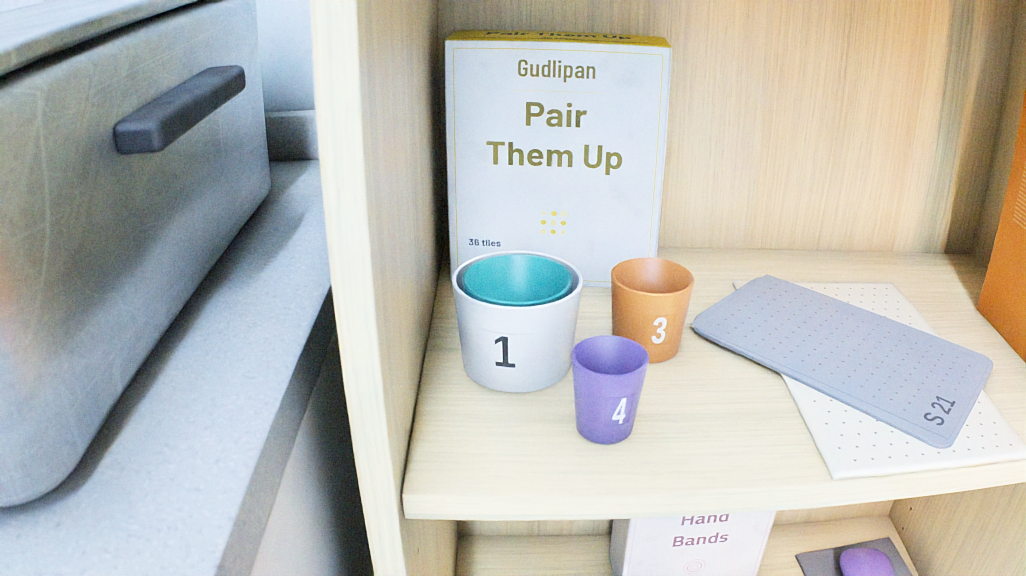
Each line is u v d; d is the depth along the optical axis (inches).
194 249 15.29
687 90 23.82
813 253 26.14
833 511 32.72
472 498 15.36
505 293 20.11
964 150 24.58
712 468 16.06
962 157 24.71
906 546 30.82
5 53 8.20
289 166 24.08
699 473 15.93
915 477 15.48
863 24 22.59
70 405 10.12
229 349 14.17
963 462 15.53
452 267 23.66
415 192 18.22
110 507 10.07
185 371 13.44
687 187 25.39
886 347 19.90
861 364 19.15
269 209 20.69
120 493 10.37
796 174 25.15
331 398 16.66
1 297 8.42
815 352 19.72
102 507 10.05
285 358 13.95
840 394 17.97
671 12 22.62
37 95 8.94
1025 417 17.10
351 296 12.63
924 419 16.87
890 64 23.20
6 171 8.35
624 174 21.81
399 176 15.47
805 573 29.90
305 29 23.69
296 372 13.81
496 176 22.15
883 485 15.53
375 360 13.22
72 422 10.15
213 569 9.25
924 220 25.92
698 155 24.86
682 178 25.24
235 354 14.02
